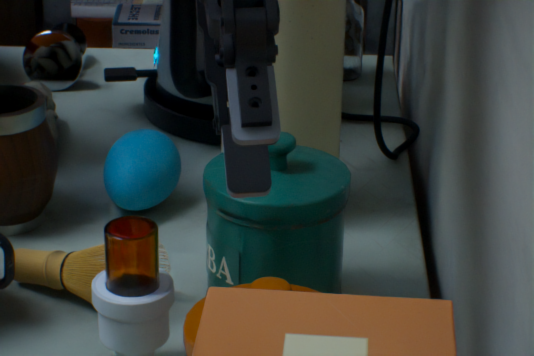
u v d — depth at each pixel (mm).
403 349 564
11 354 844
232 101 605
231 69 611
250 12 595
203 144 1153
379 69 1055
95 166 1108
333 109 987
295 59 948
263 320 584
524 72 636
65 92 1260
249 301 599
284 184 848
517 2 660
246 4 635
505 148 689
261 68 605
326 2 940
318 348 563
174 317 891
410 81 1288
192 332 736
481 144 780
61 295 914
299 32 940
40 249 974
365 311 593
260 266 851
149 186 1001
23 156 960
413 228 1016
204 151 1140
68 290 900
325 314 590
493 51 740
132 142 1013
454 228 901
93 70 1315
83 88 1270
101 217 1023
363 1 2284
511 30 678
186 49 1070
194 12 1063
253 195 656
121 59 1345
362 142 1164
